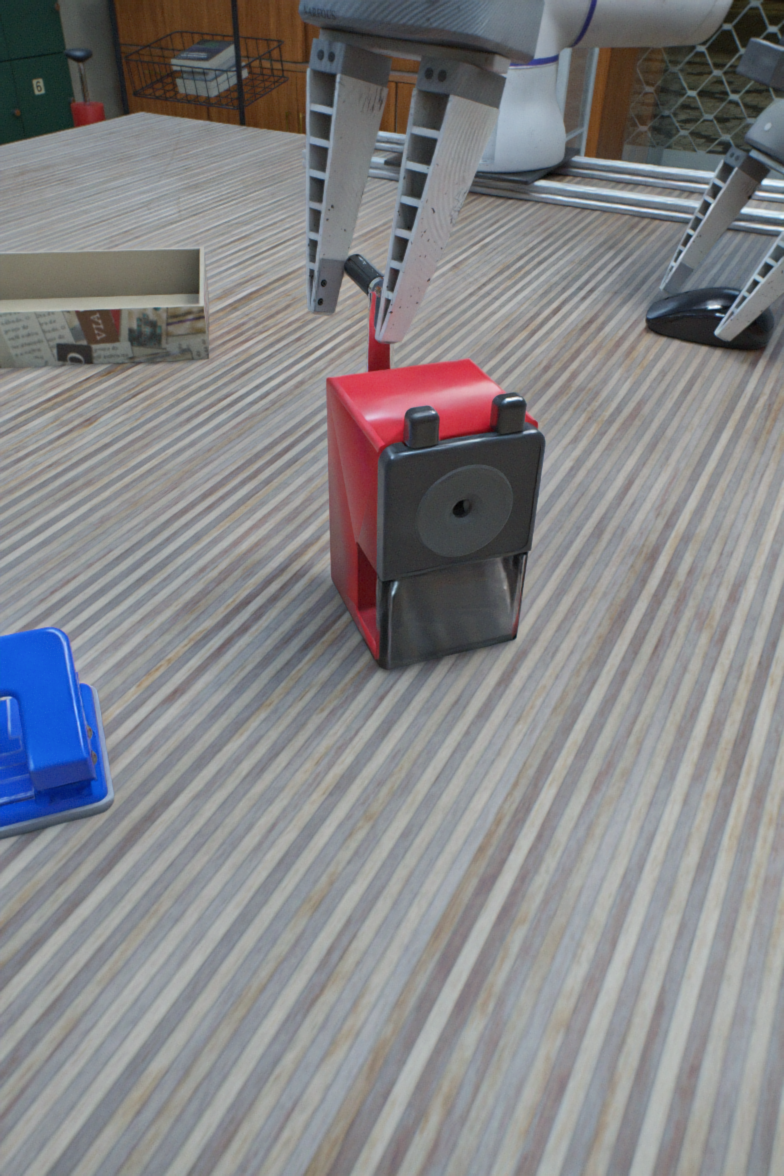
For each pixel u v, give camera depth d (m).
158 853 0.346
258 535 0.518
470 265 0.904
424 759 0.386
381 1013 0.298
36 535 0.515
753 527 0.533
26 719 0.344
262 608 0.465
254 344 0.738
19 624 0.452
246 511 0.538
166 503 0.544
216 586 0.480
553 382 0.689
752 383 0.692
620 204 1.054
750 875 0.343
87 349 0.694
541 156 1.101
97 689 0.416
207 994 0.302
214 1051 0.288
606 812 0.365
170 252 0.795
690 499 0.557
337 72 0.410
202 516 0.533
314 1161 0.264
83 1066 0.284
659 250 0.950
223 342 0.740
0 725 0.385
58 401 0.650
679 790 0.374
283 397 0.661
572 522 0.534
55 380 0.677
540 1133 0.270
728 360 0.726
